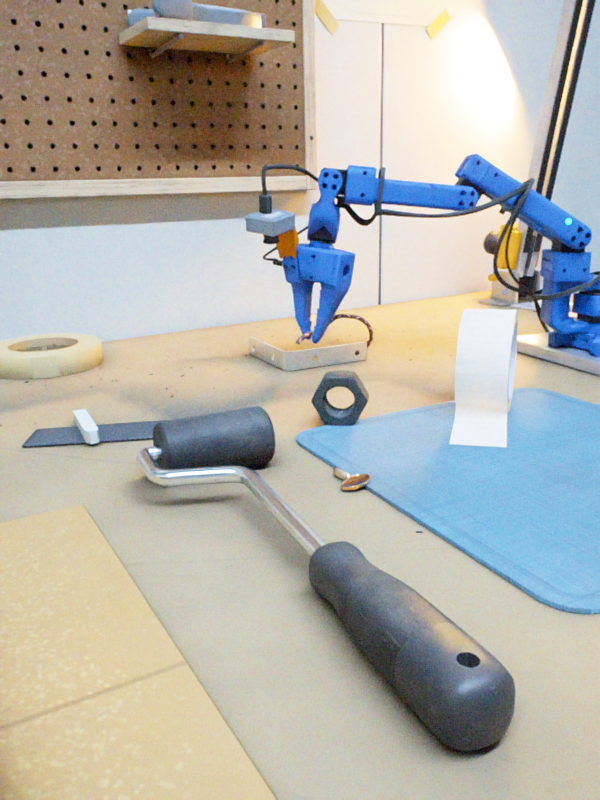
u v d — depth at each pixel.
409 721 0.259
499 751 0.244
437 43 1.086
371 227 1.107
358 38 1.014
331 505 0.434
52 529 0.404
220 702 0.271
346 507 0.431
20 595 0.339
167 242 0.943
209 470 0.428
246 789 0.227
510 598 0.333
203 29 0.771
